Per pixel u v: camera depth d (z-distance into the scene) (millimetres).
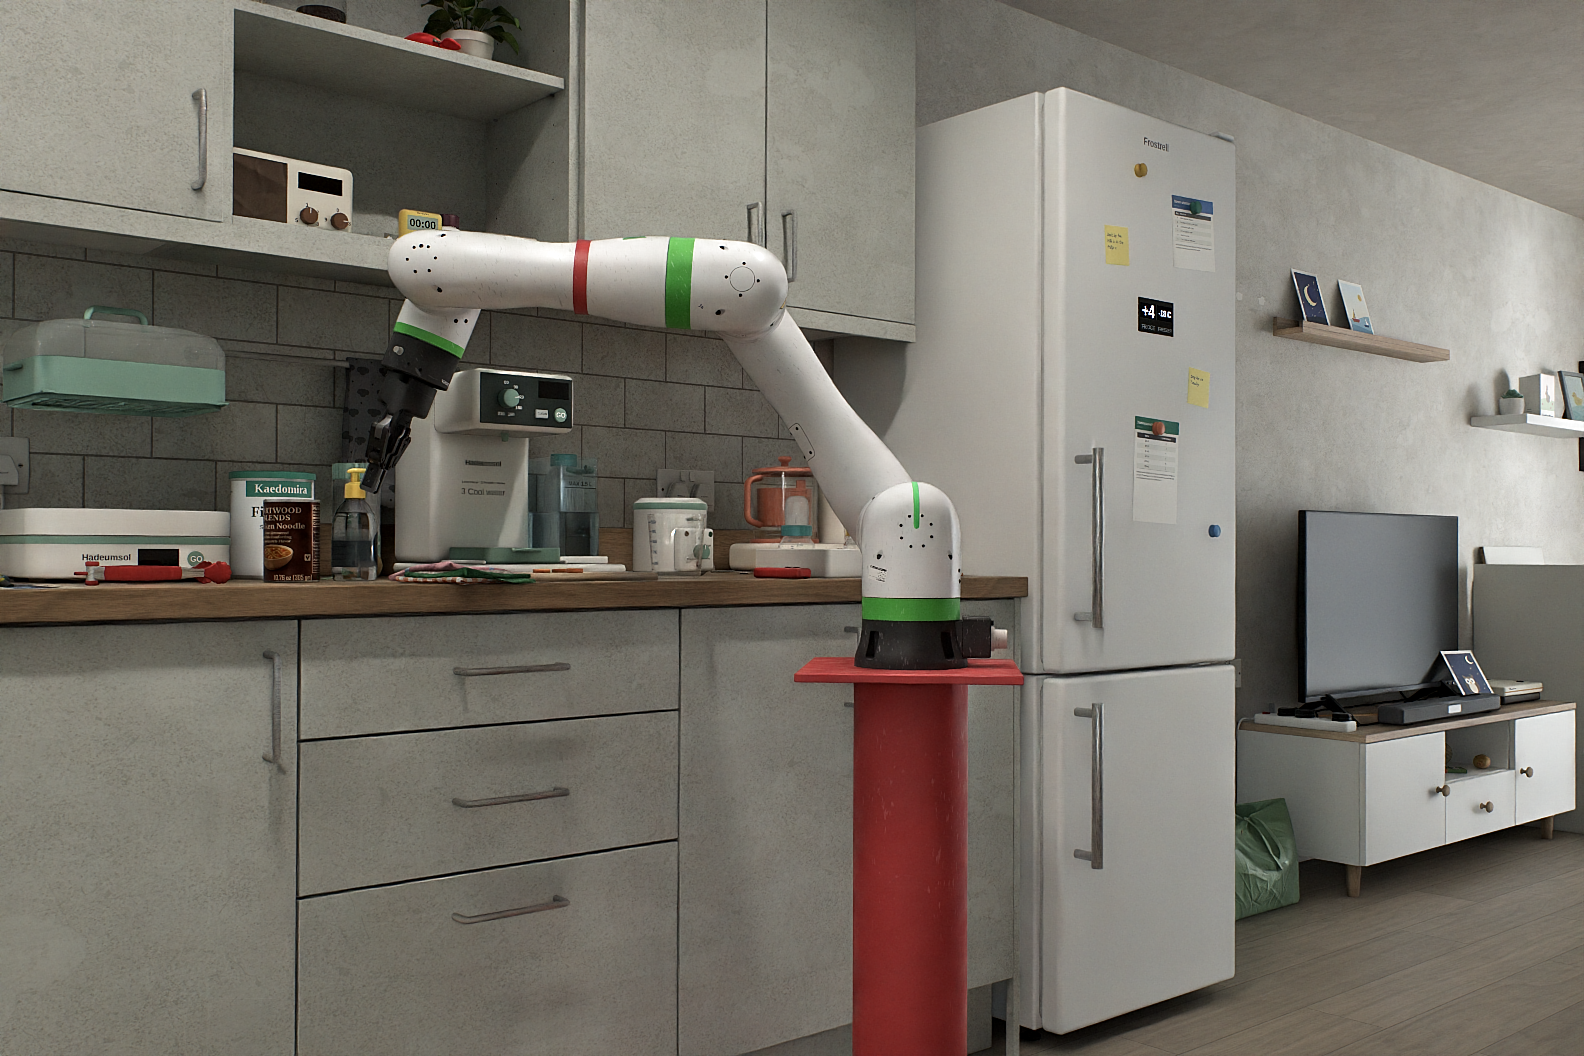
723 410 3069
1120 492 2887
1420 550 4687
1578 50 3980
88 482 2257
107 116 1979
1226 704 3125
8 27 1901
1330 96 4390
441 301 1986
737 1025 2323
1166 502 2985
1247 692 4361
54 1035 1673
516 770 2065
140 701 1736
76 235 2165
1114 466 2874
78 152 1955
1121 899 2883
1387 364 4923
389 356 2090
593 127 2487
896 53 2961
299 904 1861
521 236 2594
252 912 1821
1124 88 3981
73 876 1687
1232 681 3140
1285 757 4168
